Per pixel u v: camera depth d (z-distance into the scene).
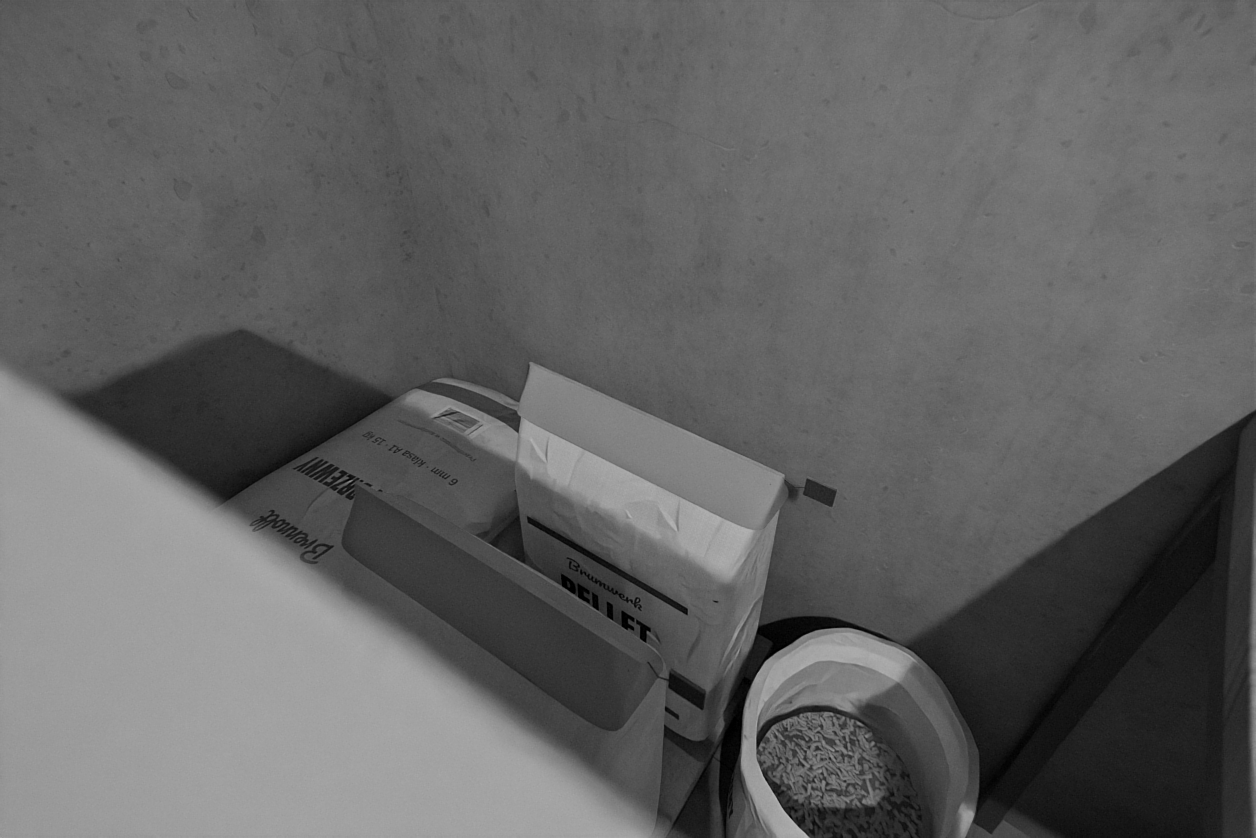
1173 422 0.722
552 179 1.015
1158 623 0.811
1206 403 0.698
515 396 1.376
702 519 0.858
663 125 0.864
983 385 0.807
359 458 1.141
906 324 0.820
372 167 1.137
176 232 0.944
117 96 0.850
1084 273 0.692
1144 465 0.759
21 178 0.812
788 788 1.018
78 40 0.810
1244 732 0.444
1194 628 0.830
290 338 1.128
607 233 1.009
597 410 0.930
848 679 1.093
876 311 0.832
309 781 0.077
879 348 0.856
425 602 0.737
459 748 0.080
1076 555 0.860
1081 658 0.922
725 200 0.869
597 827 0.074
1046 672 0.983
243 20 0.923
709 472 0.853
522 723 0.687
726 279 0.931
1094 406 0.754
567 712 0.661
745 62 0.767
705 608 0.892
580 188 0.993
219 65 0.918
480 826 0.074
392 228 1.209
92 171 0.855
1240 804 0.418
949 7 0.643
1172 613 0.834
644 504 0.895
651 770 0.867
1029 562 0.902
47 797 0.077
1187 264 0.647
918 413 0.874
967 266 0.747
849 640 1.054
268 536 1.014
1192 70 0.583
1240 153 0.593
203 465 1.094
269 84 0.971
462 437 1.183
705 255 0.930
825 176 0.781
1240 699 0.464
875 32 0.684
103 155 0.858
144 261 0.927
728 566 0.849
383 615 0.772
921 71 0.679
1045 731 0.994
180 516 0.106
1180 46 0.580
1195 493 0.748
